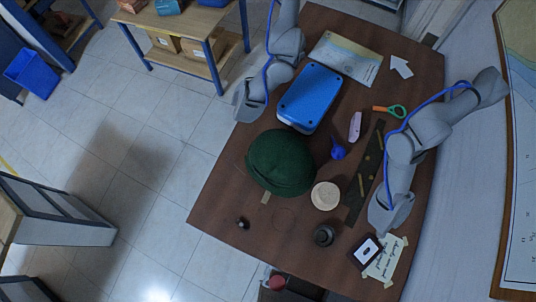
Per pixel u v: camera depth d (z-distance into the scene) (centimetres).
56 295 147.2
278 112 84.0
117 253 159.4
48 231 100.5
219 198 81.0
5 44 167.0
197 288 150.8
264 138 70.4
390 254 72.1
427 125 38.2
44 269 154.1
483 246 44.1
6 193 90.1
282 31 47.6
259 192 81.2
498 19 57.0
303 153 68.8
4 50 168.6
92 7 261.4
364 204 78.2
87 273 154.0
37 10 162.3
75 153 188.3
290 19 48.5
